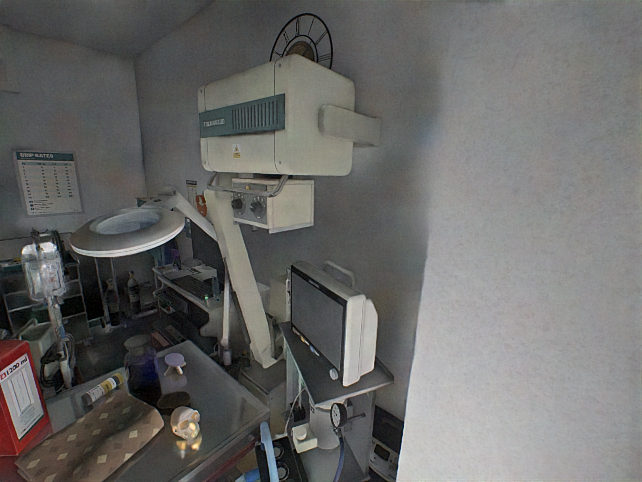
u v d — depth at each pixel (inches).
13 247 99.43
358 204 55.67
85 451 30.57
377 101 49.58
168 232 25.18
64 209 108.79
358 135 30.87
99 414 35.38
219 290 73.34
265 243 77.23
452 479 18.25
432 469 19.14
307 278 30.93
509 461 15.71
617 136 11.00
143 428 33.07
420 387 18.76
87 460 29.07
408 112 46.37
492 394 15.79
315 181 61.95
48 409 36.71
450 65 14.54
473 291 15.63
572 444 13.60
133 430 32.58
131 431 32.47
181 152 101.29
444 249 16.31
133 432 32.41
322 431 32.25
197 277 82.07
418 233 48.64
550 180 12.66
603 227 11.72
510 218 13.93
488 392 15.92
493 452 16.23
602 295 12.08
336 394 26.59
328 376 28.95
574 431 13.47
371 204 53.76
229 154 30.99
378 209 52.96
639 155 10.68
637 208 10.96
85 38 97.86
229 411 38.24
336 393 26.72
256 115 26.84
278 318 54.14
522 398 14.81
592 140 11.51
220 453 32.65
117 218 27.35
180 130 99.18
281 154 25.63
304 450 32.41
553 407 13.92
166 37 95.79
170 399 38.11
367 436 30.56
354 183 55.48
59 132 103.82
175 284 75.82
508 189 13.79
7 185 95.61
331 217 60.65
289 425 37.99
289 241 70.68
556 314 13.29
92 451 30.09
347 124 29.05
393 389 57.28
